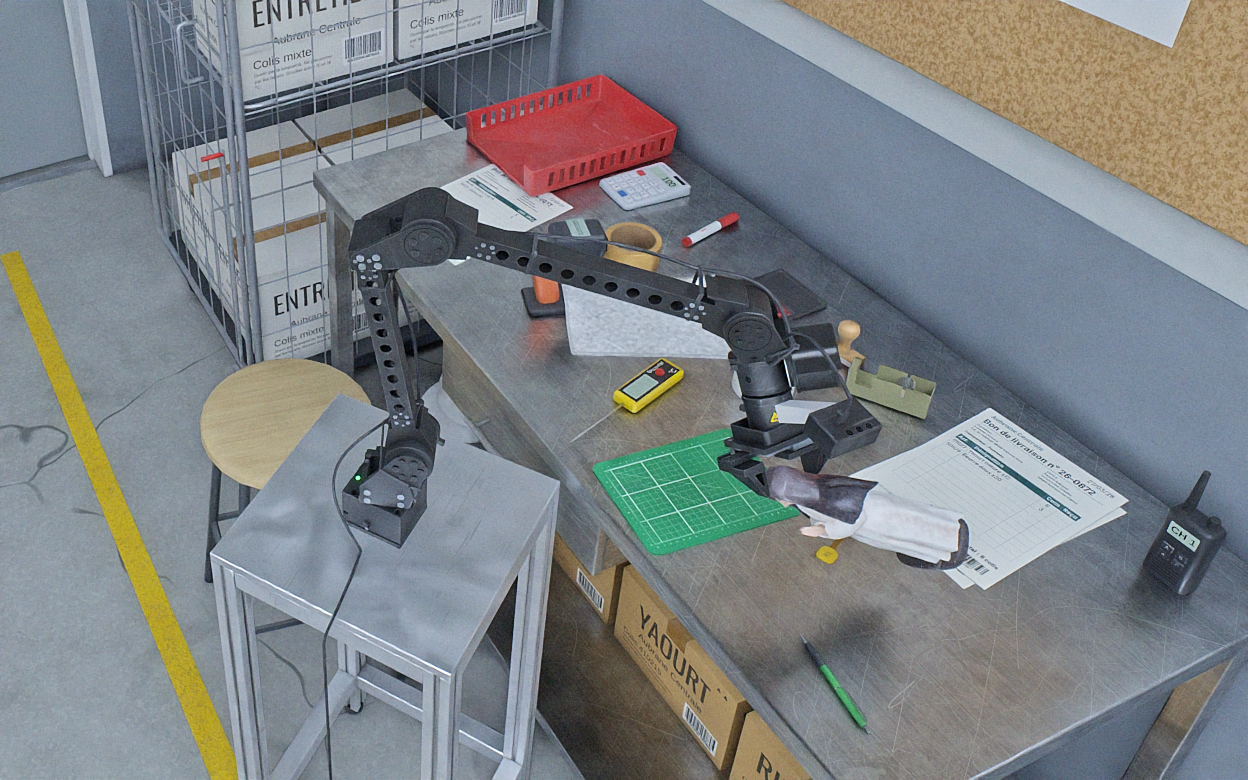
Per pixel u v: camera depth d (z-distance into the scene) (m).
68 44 4.076
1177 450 1.702
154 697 2.549
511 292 2.190
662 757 2.157
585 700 2.257
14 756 2.463
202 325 3.517
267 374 2.403
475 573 1.734
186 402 3.262
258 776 2.092
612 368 2.012
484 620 1.683
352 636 1.696
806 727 1.480
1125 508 1.708
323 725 2.320
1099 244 1.730
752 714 2.001
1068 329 1.813
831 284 2.143
